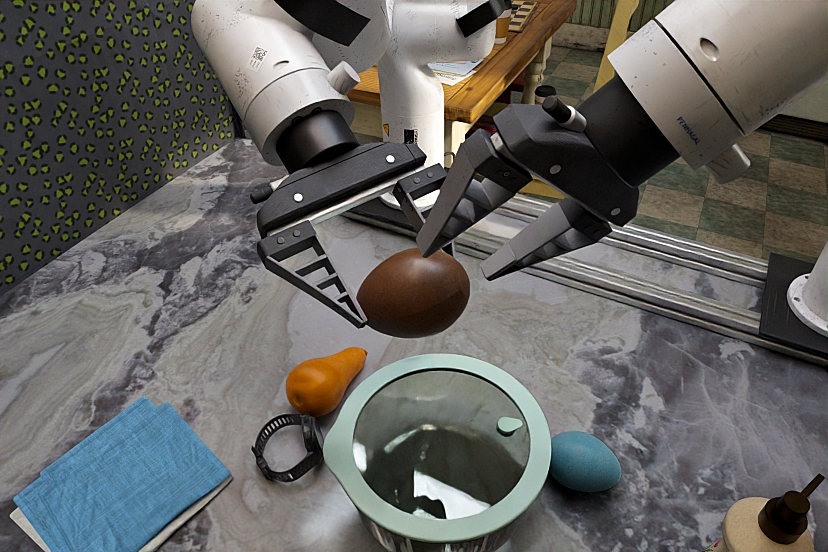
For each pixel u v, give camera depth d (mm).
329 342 788
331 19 425
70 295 876
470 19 763
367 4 434
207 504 617
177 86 1059
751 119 271
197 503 611
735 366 733
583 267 844
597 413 689
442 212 325
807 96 2534
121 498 615
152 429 679
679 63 264
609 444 657
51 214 916
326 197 399
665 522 586
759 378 717
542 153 285
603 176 315
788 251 2070
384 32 489
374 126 1520
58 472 644
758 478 616
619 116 290
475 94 1367
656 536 575
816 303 726
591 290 838
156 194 1079
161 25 989
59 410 715
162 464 645
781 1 241
